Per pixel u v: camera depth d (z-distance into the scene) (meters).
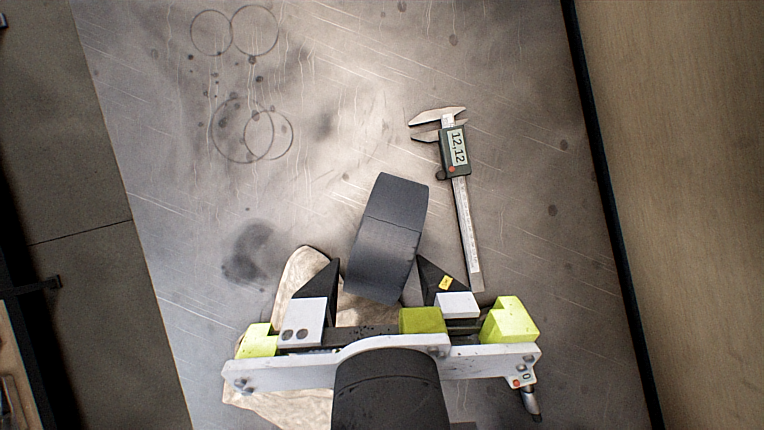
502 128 0.295
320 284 0.170
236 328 0.321
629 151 0.263
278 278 0.316
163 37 0.306
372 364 0.107
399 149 0.301
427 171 0.301
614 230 0.305
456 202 0.294
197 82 0.307
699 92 0.198
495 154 0.297
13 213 1.285
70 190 1.266
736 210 0.194
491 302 0.306
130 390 1.308
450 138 0.281
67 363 1.315
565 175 0.295
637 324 0.306
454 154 0.281
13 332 1.114
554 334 0.305
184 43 0.305
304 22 0.298
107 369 1.307
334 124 0.303
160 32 0.306
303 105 0.303
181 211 0.316
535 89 0.291
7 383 1.087
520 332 0.123
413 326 0.120
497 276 0.304
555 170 0.295
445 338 0.115
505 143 0.296
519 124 0.294
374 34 0.296
